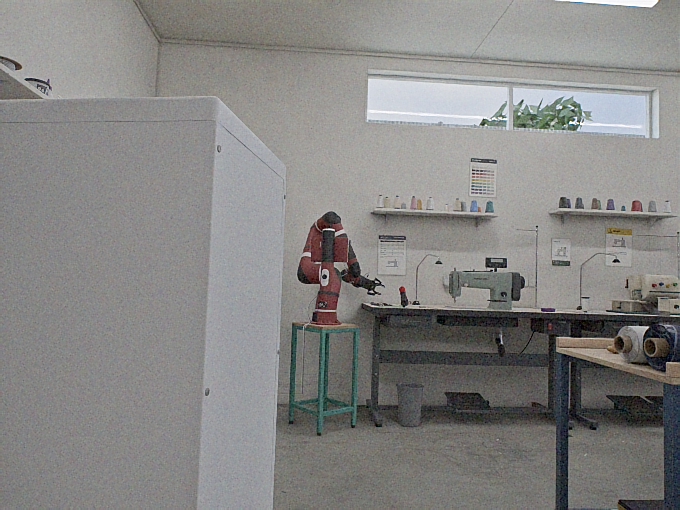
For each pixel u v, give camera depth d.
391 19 3.284
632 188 3.857
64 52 2.282
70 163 0.475
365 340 3.643
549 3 3.037
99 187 0.469
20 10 1.928
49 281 0.470
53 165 0.477
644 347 1.262
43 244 0.473
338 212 3.683
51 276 0.470
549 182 3.812
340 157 3.708
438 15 3.216
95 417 0.455
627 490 2.232
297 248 3.647
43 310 0.469
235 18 3.340
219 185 0.469
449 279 3.368
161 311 0.453
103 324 0.460
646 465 2.561
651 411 3.298
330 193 3.687
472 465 2.476
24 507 0.459
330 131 3.714
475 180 3.767
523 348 3.724
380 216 3.704
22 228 0.478
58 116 0.480
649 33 3.350
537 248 3.695
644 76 3.917
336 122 3.721
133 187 0.465
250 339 0.582
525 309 3.453
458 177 3.764
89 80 2.549
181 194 0.458
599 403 3.741
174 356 0.449
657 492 2.219
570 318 3.146
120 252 0.462
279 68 3.714
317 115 3.714
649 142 3.889
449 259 3.722
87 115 0.476
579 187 3.827
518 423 3.267
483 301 3.722
